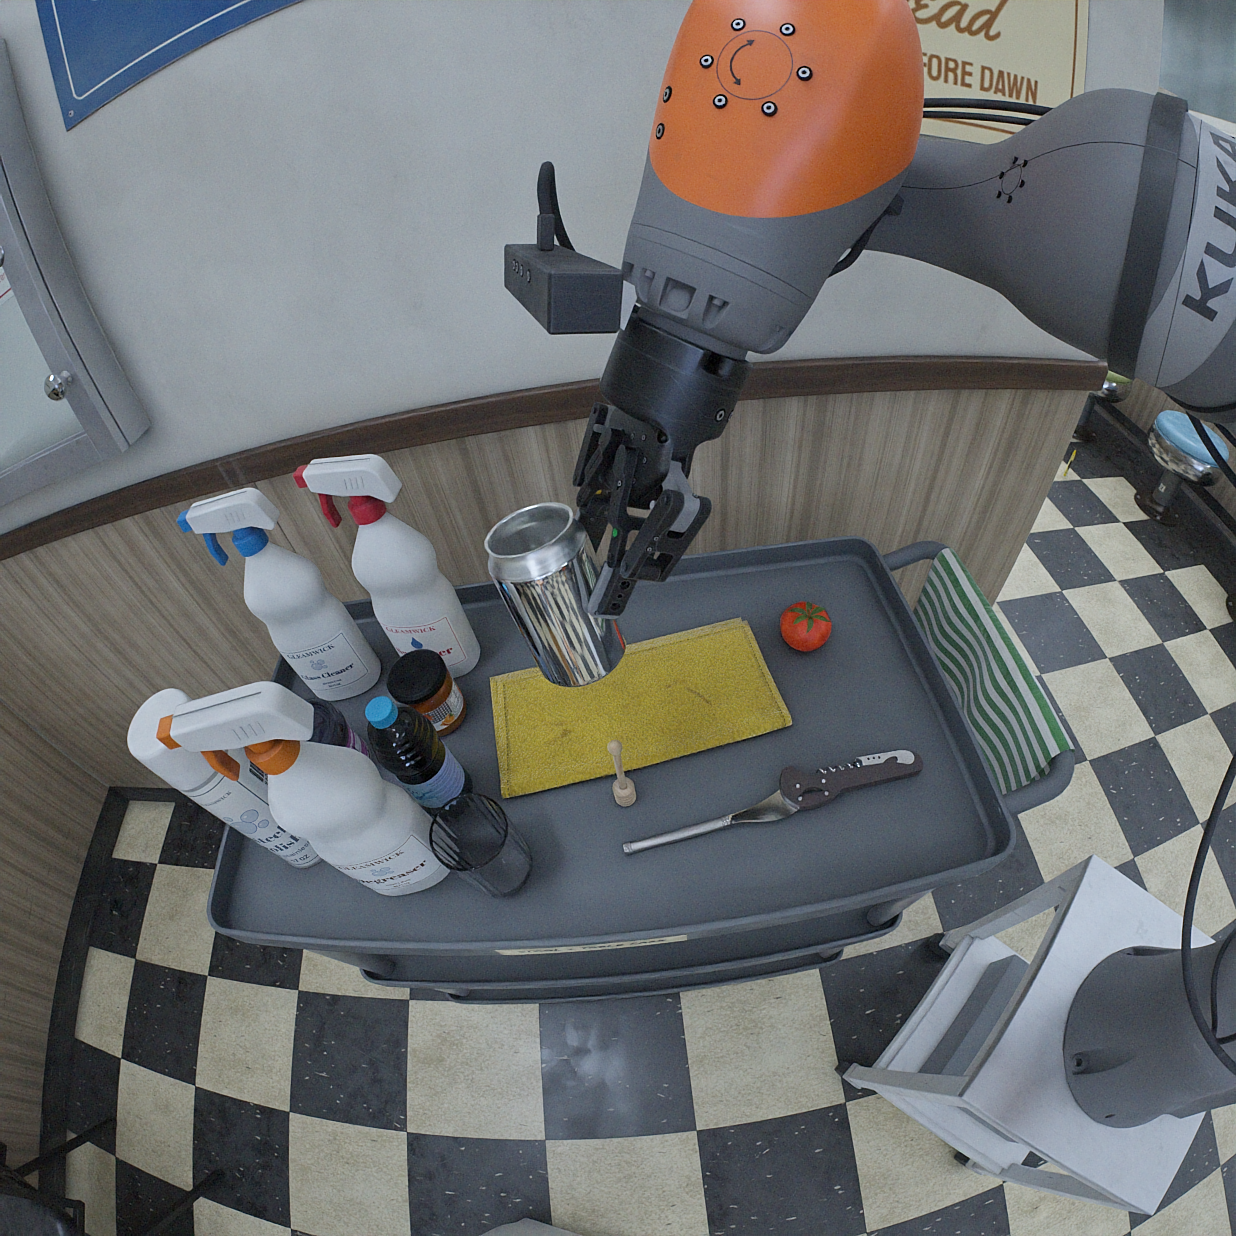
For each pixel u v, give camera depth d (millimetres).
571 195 469
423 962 691
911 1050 716
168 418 569
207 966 1049
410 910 452
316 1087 871
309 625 538
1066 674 1418
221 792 368
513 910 449
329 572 787
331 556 765
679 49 178
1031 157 167
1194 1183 394
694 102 185
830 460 725
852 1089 828
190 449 607
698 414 273
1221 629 1413
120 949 1046
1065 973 473
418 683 534
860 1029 912
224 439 607
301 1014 989
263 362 546
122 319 463
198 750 279
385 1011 1007
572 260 211
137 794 1352
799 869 451
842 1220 634
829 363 608
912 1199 634
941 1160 679
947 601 609
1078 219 150
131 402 526
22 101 229
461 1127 833
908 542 851
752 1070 888
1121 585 1620
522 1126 837
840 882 438
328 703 529
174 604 797
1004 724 517
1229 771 187
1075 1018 422
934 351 612
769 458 717
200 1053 886
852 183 194
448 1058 938
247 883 468
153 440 585
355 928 439
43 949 863
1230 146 94
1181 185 109
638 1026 975
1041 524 1874
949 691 519
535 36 352
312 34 310
